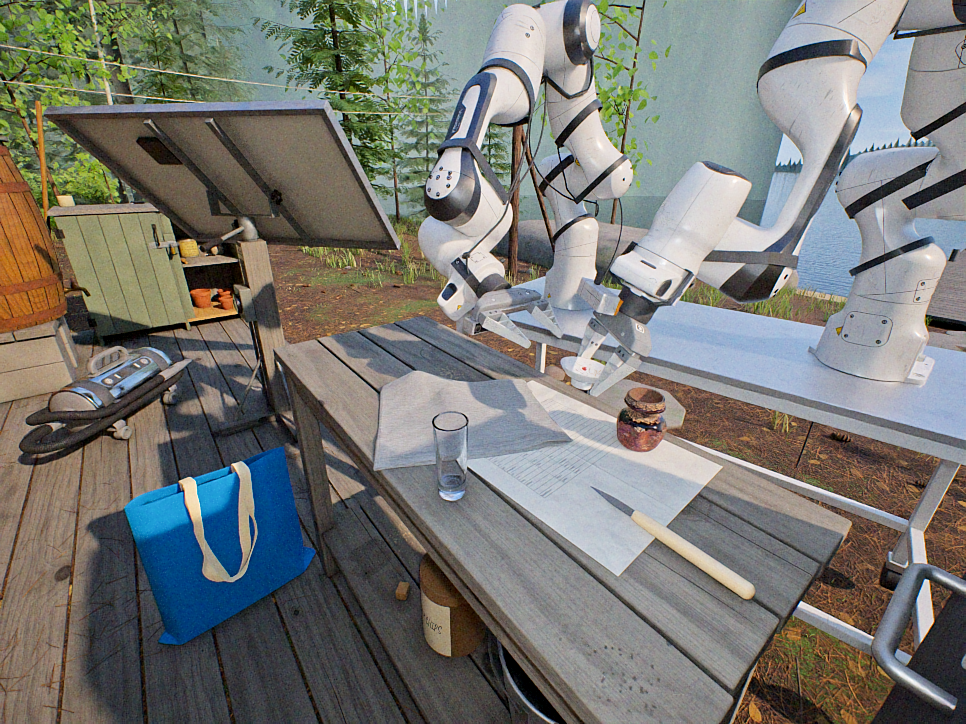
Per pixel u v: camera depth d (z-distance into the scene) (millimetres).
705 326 1058
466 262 730
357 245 1842
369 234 1797
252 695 926
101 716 889
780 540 484
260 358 1825
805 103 528
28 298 2012
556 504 527
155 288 2752
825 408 721
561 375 2314
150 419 1926
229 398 2104
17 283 1960
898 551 1078
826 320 4369
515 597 414
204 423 1898
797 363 860
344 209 1668
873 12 488
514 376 850
